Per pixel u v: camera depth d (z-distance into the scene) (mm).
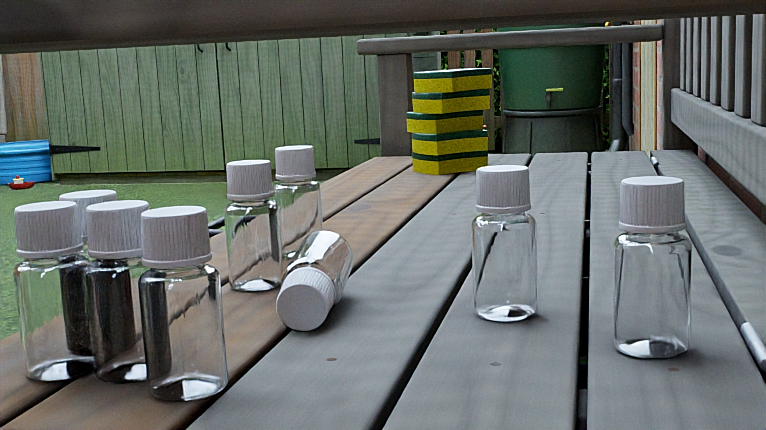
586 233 864
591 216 859
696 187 996
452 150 1205
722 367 437
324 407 410
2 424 418
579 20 282
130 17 291
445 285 619
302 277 527
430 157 1206
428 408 403
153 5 289
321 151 4733
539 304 562
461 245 748
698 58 1064
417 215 901
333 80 4655
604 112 5694
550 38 1377
